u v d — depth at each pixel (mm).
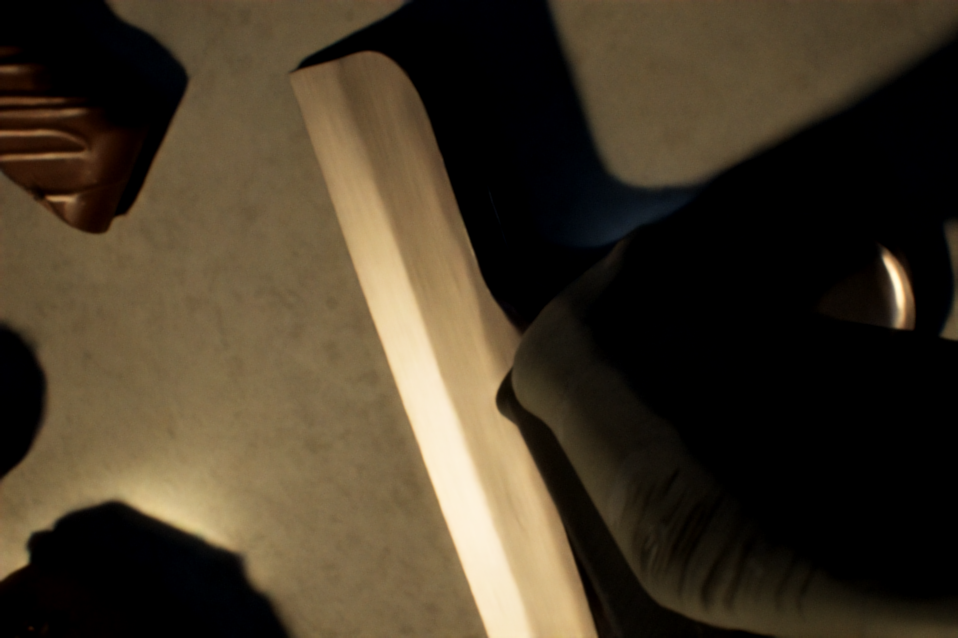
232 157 256
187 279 272
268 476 286
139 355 286
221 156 257
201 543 302
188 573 308
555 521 241
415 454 268
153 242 272
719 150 220
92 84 251
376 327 256
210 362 279
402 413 265
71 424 303
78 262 282
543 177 233
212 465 291
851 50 204
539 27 222
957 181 206
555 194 234
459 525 267
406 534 278
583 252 236
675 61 216
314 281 260
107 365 291
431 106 226
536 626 264
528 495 244
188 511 300
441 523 273
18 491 321
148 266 275
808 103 211
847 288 219
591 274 56
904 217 212
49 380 300
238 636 311
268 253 262
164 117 258
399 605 287
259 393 277
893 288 217
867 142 209
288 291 264
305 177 252
